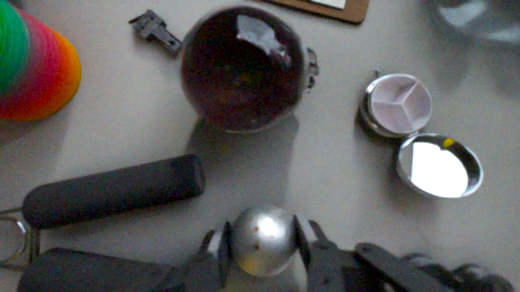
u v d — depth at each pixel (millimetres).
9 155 159
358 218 164
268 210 134
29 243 138
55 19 168
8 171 159
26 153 160
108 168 161
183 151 164
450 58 175
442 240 165
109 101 165
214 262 101
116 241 157
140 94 166
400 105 156
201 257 103
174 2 172
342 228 163
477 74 175
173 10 171
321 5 172
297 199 164
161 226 159
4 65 116
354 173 166
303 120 168
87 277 130
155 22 163
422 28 177
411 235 164
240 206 162
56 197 130
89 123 163
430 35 176
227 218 161
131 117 164
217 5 173
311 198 164
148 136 164
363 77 172
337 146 167
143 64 167
